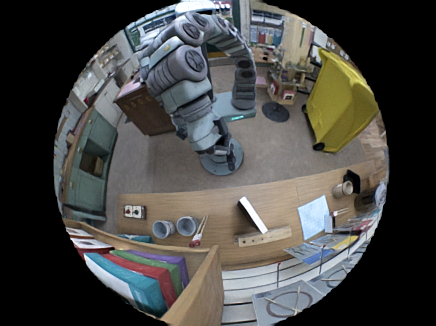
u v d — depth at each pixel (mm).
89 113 1127
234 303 195
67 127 916
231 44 340
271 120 1807
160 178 1608
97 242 236
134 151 1813
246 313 141
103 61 1227
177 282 175
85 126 1097
